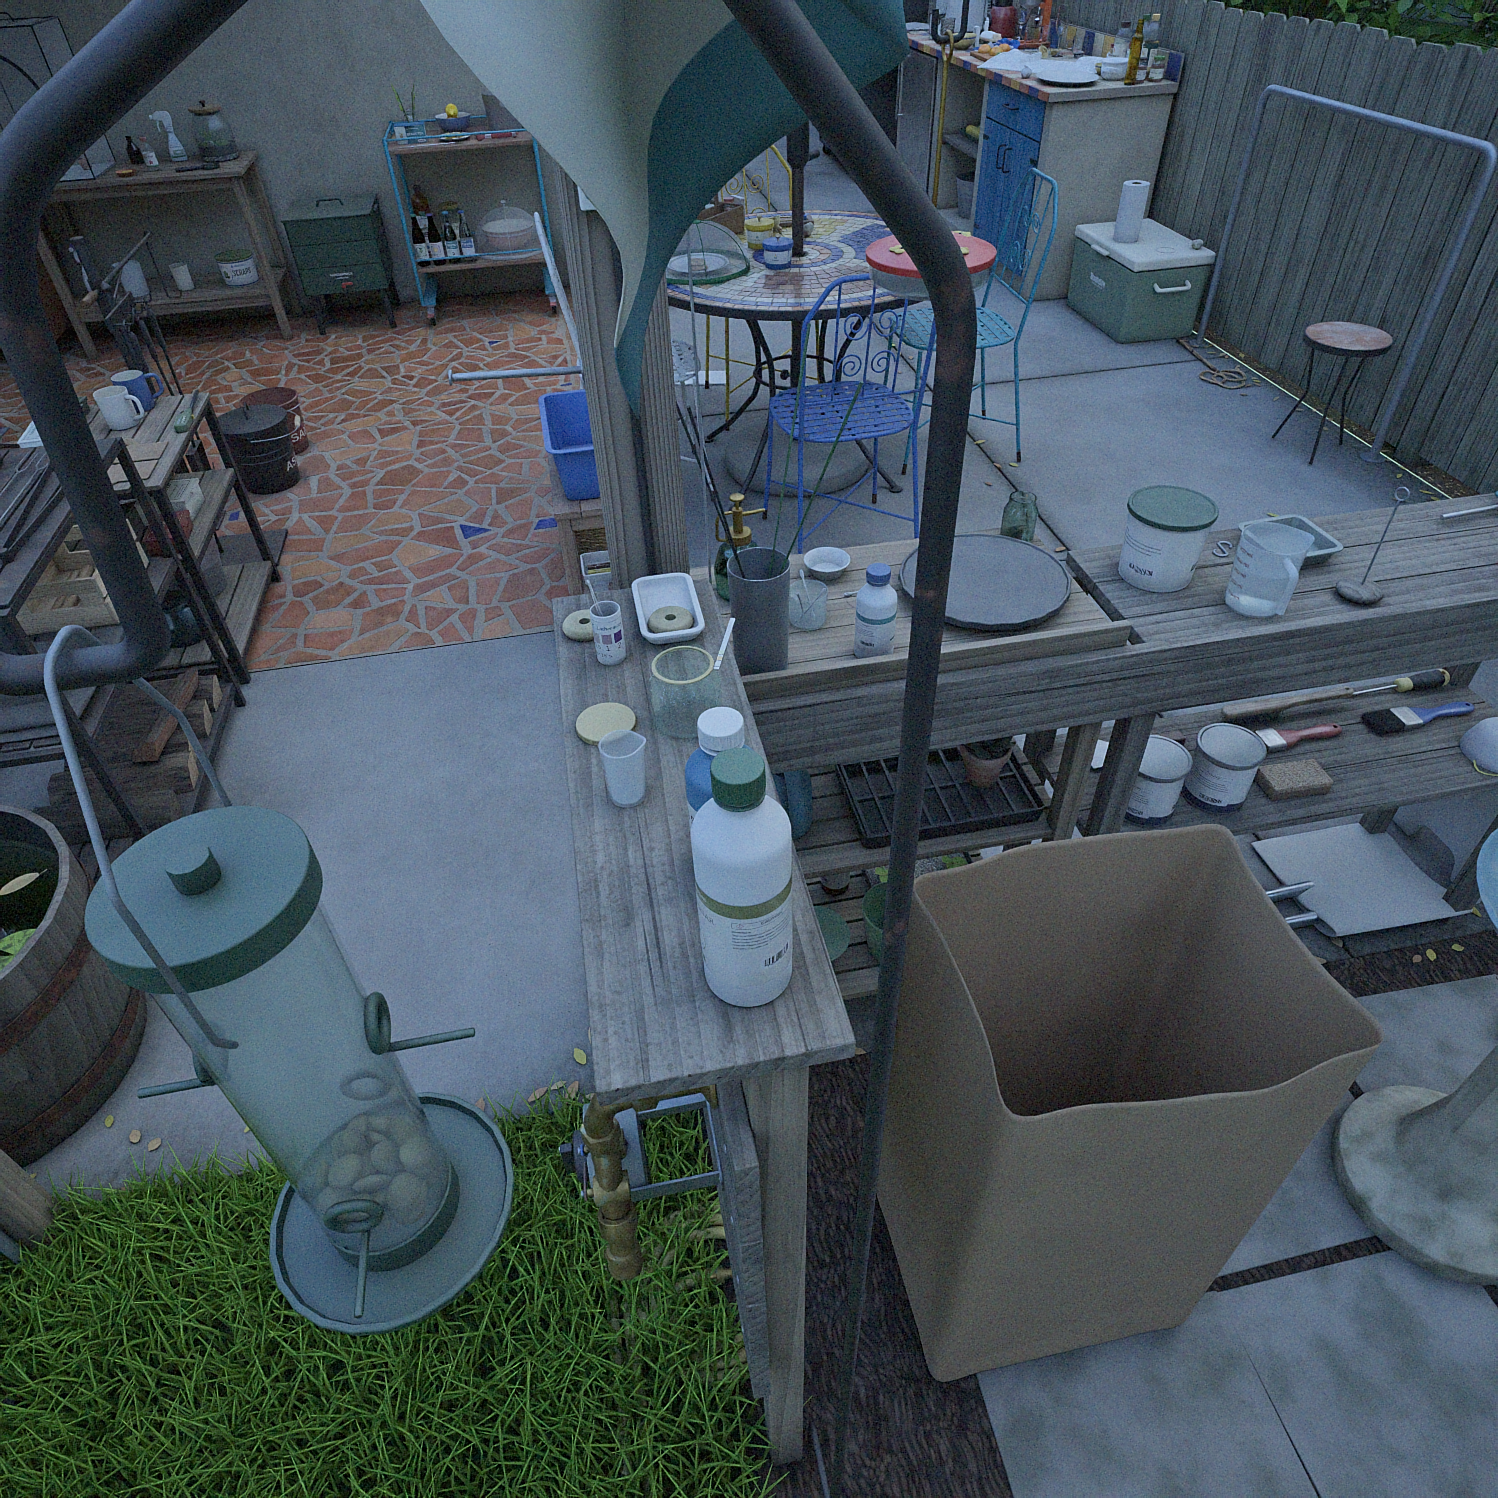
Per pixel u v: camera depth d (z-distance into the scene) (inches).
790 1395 48.19
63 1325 60.76
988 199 206.23
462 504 142.41
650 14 15.50
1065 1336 57.95
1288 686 57.98
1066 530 131.30
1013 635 55.52
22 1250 63.49
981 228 211.62
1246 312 169.55
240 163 180.67
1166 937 54.34
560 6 11.58
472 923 85.55
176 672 109.74
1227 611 58.55
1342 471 140.82
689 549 130.95
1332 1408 56.94
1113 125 179.70
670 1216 65.68
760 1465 55.67
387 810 96.26
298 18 178.13
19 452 86.86
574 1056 75.36
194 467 123.37
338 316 205.55
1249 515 132.57
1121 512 134.34
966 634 55.74
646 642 39.99
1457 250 124.60
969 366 11.46
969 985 53.98
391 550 133.37
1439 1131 61.81
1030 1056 60.01
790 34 9.03
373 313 206.36
